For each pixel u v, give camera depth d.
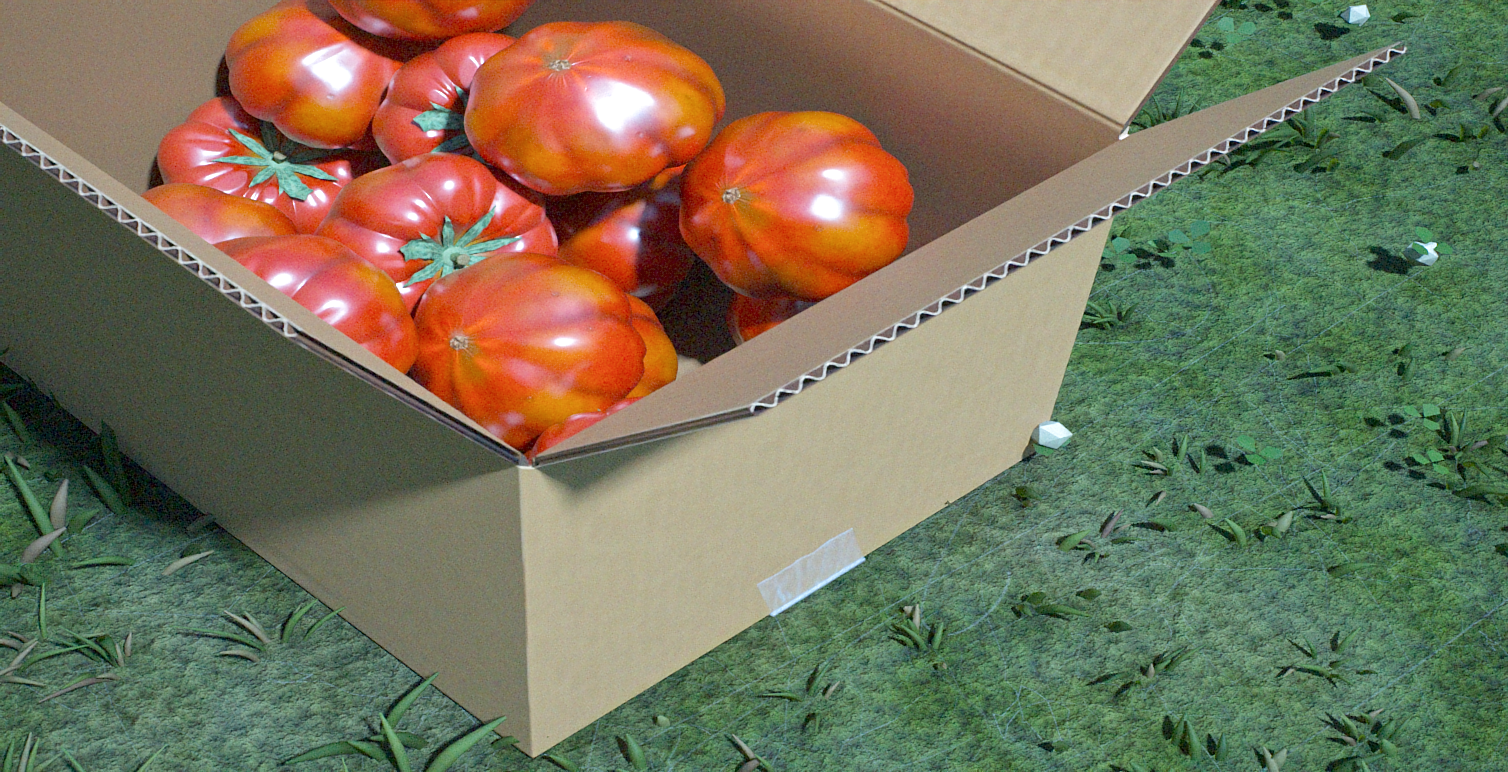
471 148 0.937
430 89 0.924
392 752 0.855
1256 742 0.875
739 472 0.786
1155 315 1.036
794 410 0.778
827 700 0.880
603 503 0.733
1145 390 1.003
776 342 0.678
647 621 0.828
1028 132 0.836
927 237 0.922
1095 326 1.030
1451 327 1.039
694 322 1.015
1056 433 0.948
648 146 0.862
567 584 0.760
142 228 0.589
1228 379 1.010
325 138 0.966
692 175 0.881
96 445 0.955
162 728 0.858
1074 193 0.696
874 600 0.915
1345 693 0.893
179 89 1.003
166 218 0.709
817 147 0.855
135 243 0.775
